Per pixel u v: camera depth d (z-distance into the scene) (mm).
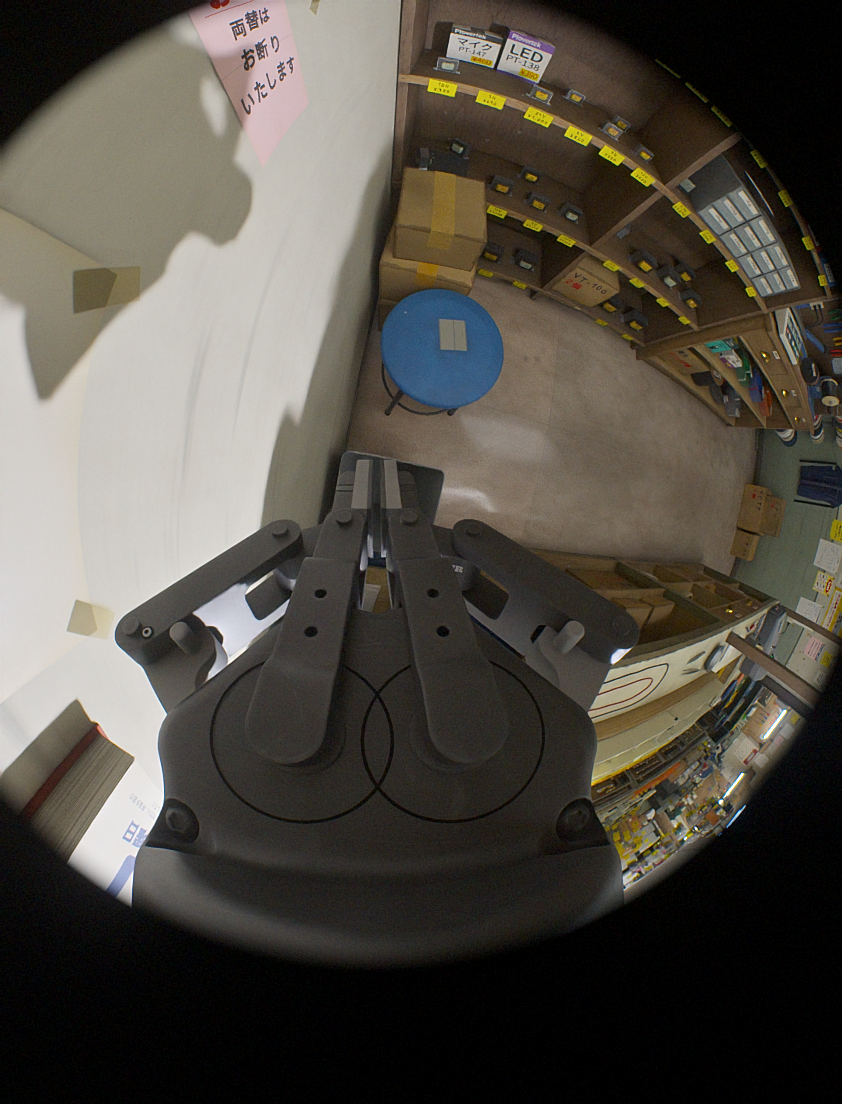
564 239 572
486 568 69
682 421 1039
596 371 1023
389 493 97
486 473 1079
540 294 928
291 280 226
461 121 408
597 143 206
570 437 1060
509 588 64
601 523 1105
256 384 221
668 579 948
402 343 594
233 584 60
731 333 420
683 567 1053
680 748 703
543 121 218
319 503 688
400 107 283
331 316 407
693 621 540
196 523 168
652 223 454
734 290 329
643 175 210
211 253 111
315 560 62
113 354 76
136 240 63
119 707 78
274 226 159
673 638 396
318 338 371
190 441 148
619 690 346
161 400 114
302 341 309
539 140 384
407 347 595
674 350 753
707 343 608
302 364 332
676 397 1024
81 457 71
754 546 930
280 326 236
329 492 837
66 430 61
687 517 1106
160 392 112
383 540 96
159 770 90
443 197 444
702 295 498
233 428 199
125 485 99
